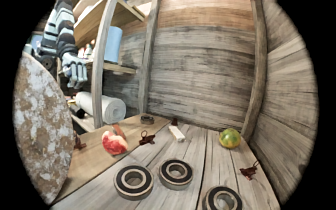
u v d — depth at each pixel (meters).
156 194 0.132
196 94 0.496
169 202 0.119
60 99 0.095
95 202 0.091
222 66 0.416
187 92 0.514
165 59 0.529
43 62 0.234
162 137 0.335
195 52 0.453
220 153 0.262
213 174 0.182
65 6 0.158
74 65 0.165
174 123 0.452
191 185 0.155
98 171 0.151
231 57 0.385
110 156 0.203
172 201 0.121
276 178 0.132
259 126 0.316
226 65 0.406
